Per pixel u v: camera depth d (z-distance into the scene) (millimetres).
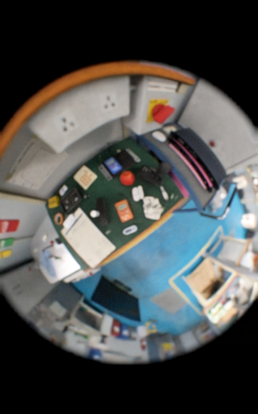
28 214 373
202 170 354
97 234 401
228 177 1004
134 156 419
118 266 1228
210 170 308
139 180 416
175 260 1231
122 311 693
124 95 57
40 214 501
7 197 131
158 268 1226
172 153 425
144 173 376
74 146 292
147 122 142
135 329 1118
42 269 457
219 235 1214
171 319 1139
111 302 759
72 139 94
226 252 825
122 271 1224
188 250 1238
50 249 468
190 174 420
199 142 316
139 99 77
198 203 411
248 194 1077
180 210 663
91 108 61
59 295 736
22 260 579
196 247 1239
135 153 423
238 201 1281
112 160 393
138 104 90
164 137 405
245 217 1136
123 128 352
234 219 1260
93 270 654
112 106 73
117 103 70
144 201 399
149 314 1165
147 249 1240
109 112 83
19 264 533
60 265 463
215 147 354
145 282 1215
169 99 78
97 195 413
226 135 202
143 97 69
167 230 1252
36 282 555
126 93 54
